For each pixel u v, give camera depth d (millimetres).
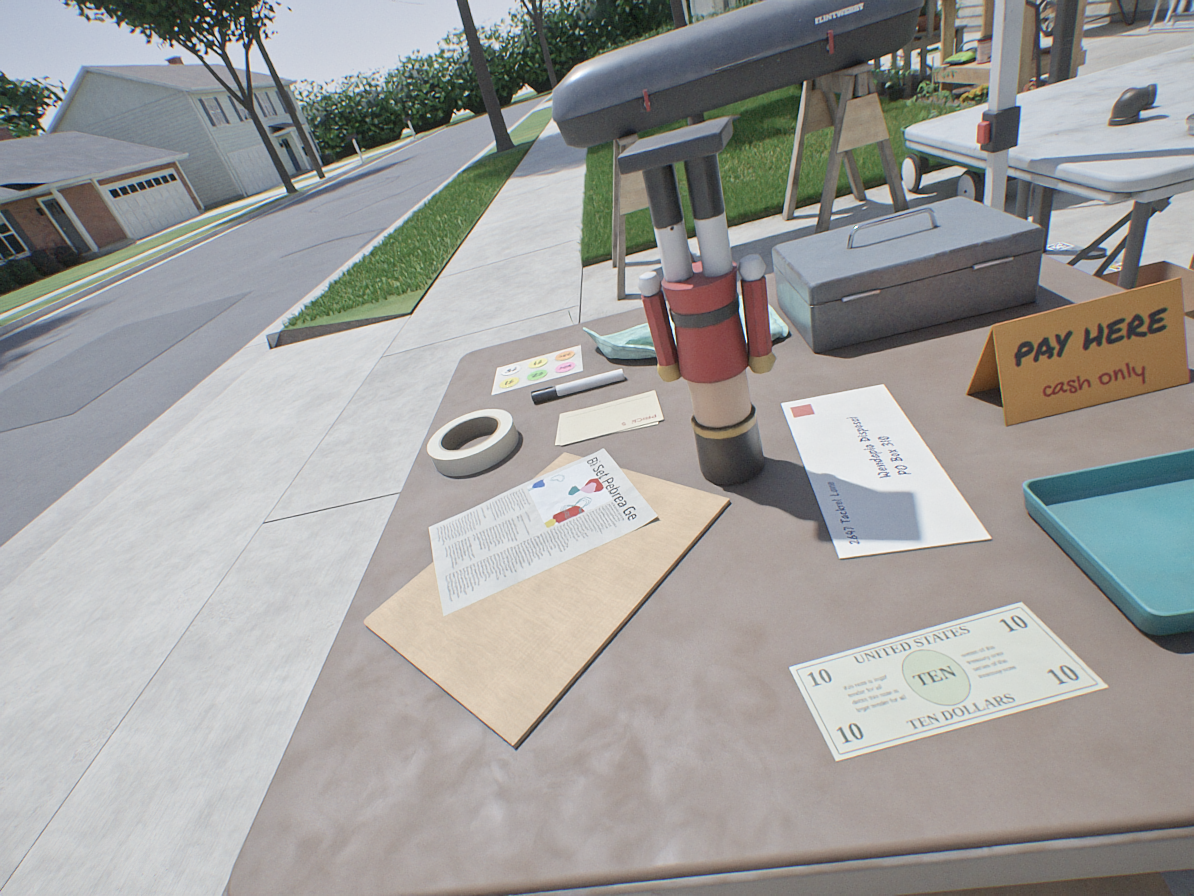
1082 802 300
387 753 434
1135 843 289
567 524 588
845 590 442
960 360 643
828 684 386
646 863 331
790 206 3522
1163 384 522
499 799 383
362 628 552
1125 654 352
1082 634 369
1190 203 2355
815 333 723
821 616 430
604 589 503
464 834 371
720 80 2708
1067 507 444
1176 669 338
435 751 425
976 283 686
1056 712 337
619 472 631
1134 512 425
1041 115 1235
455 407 898
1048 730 331
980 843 301
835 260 734
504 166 10090
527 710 427
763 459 585
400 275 5032
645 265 3604
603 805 363
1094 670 350
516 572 550
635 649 450
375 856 375
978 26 7987
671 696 410
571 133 2878
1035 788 310
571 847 348
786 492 547
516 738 411
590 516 588
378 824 392
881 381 651
